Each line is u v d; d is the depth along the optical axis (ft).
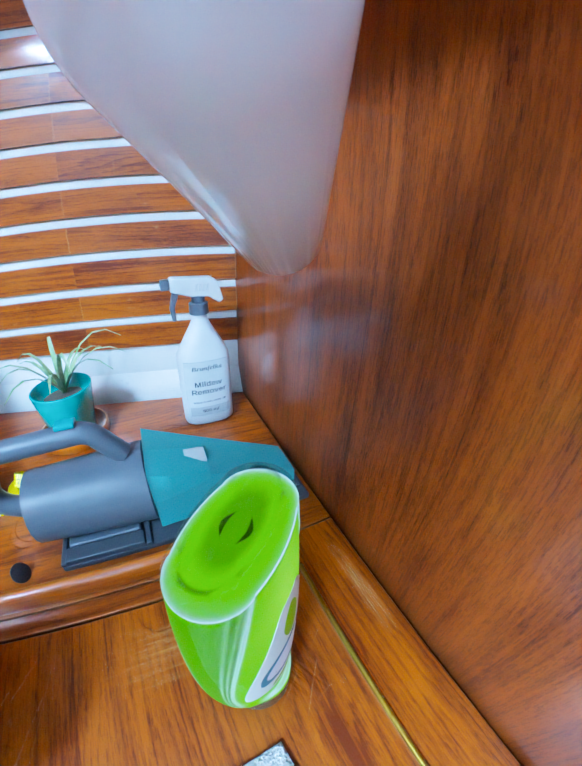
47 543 1.094
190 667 0.377
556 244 0.418
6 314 1.658
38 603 0.859
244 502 0.451
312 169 0.253
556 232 0.413
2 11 0.894
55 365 1.603
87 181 1.471
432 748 0.606
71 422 0.950
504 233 0.493
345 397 1.091
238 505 0.445
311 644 0.875
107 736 0.595
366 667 0.812
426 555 0.842
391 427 0.899
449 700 0.710
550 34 0.308
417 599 0.904
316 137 0.205
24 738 0.539
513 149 0.431
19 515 0.969
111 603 0.932
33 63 1.077
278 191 0.260
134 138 0.171
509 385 0.550
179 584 0.334
